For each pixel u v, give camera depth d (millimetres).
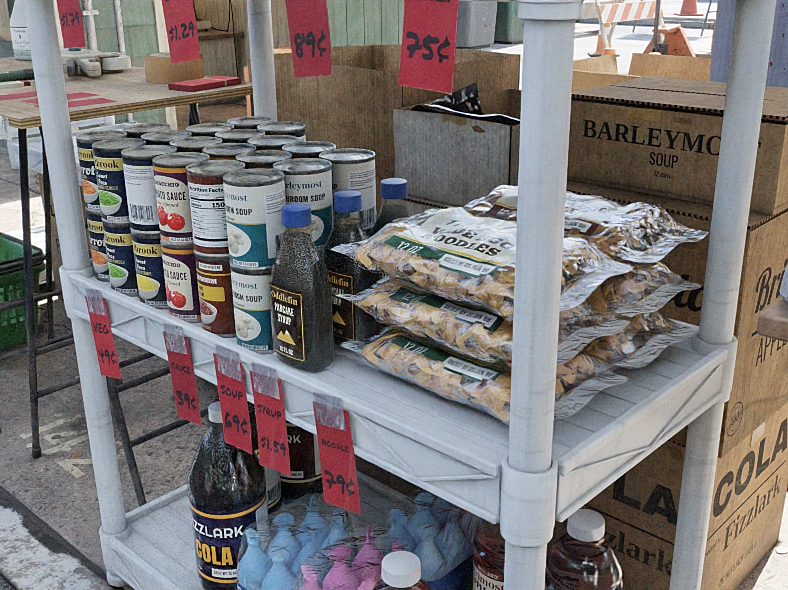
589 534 1087
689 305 1163
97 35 4337
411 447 866
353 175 1075
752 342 1175
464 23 8998
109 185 1171
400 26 5403
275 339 1008
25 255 1621
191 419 1136
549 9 636
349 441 923
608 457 858
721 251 982
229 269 1060
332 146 1159
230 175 1018
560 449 836
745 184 954
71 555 1557
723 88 1293
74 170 1251
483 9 9083
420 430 849
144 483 1764
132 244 1200
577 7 642
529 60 661
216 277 1061
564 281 833
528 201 695
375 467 1762
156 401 2086
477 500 822
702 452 1068
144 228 1141
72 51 1855
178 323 1103
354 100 1532
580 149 1275
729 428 1185
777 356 1256
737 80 921
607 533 1360
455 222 935
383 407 918
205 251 1053
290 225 951
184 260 1104
